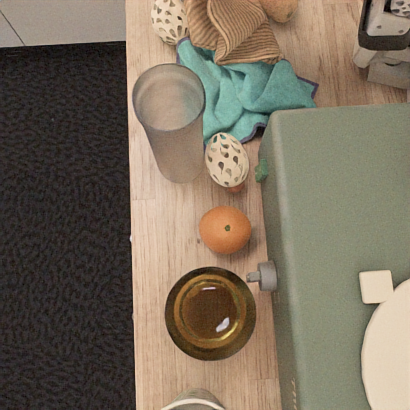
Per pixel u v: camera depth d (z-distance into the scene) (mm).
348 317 329
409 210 347
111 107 1344
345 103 485
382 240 342
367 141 360
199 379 422
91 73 1368
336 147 358
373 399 307
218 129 460
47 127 1329
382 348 315
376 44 416
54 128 1328
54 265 1238
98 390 1167
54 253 1246
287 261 341
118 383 1171
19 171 1298
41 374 1175
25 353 1186
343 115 364
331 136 360
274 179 365
